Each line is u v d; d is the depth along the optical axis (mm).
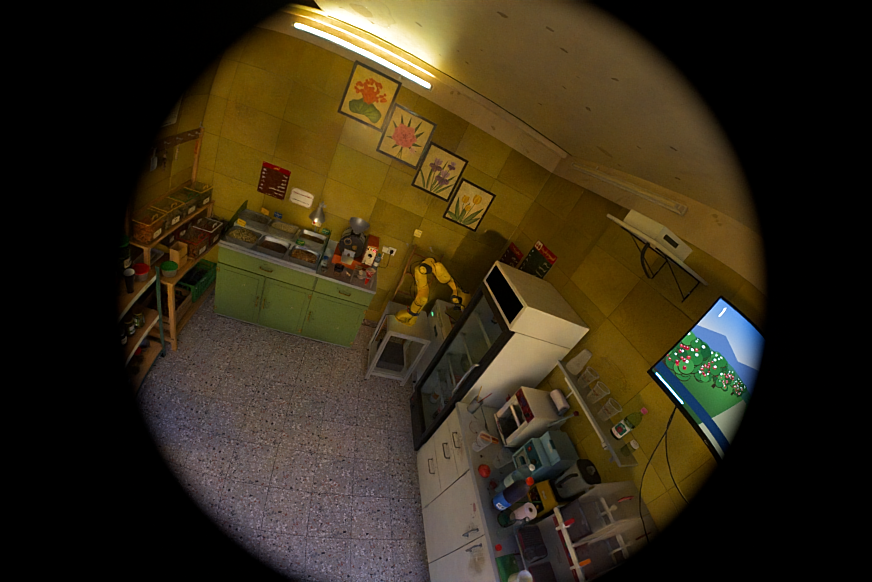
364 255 2728
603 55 715
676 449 1210
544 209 2802
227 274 2356
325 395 2553
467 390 2050
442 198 2817
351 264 2760
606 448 1408
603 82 888
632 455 1389
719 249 1293
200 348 2275
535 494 1562
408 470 2338
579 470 1410
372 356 3016
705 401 902
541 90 1355
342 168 2532
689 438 1174
